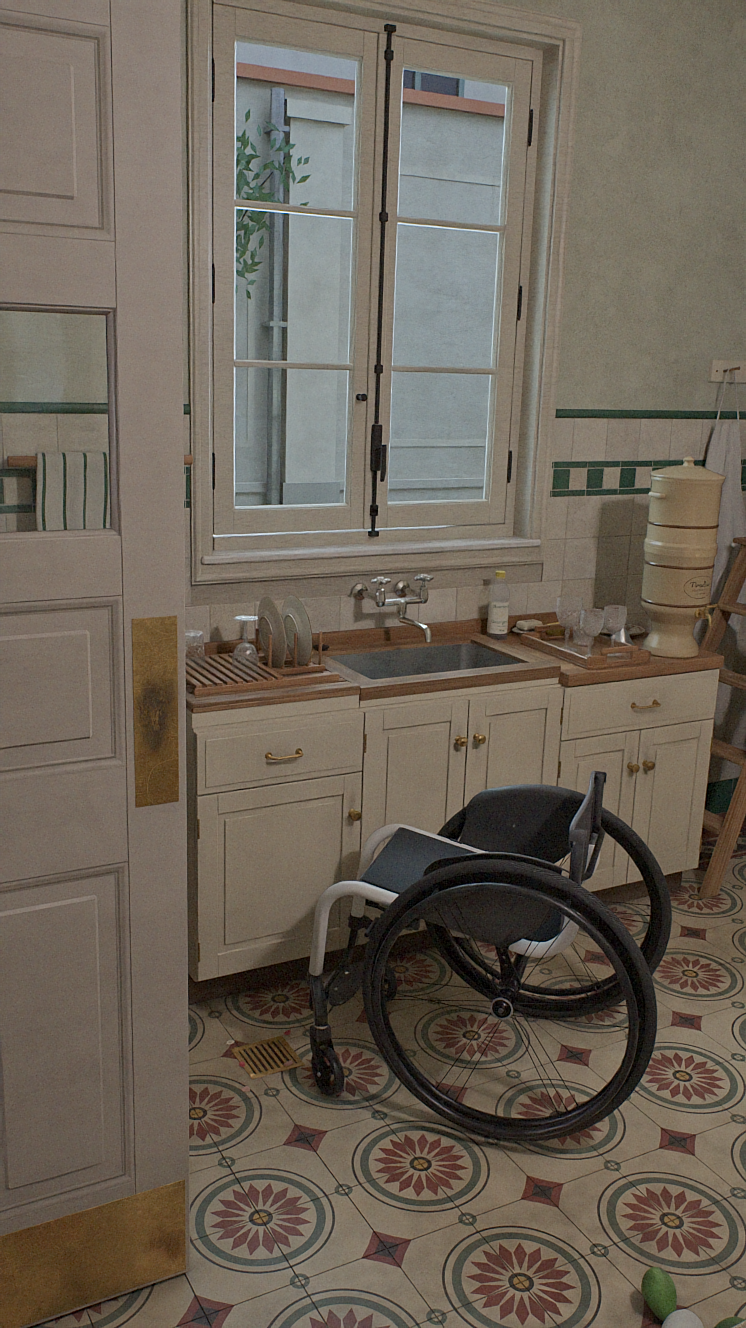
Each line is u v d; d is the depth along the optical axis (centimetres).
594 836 305.8
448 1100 281.8
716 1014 337.8
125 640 197.4
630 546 434.4
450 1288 234.4
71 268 179.3
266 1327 223.5
